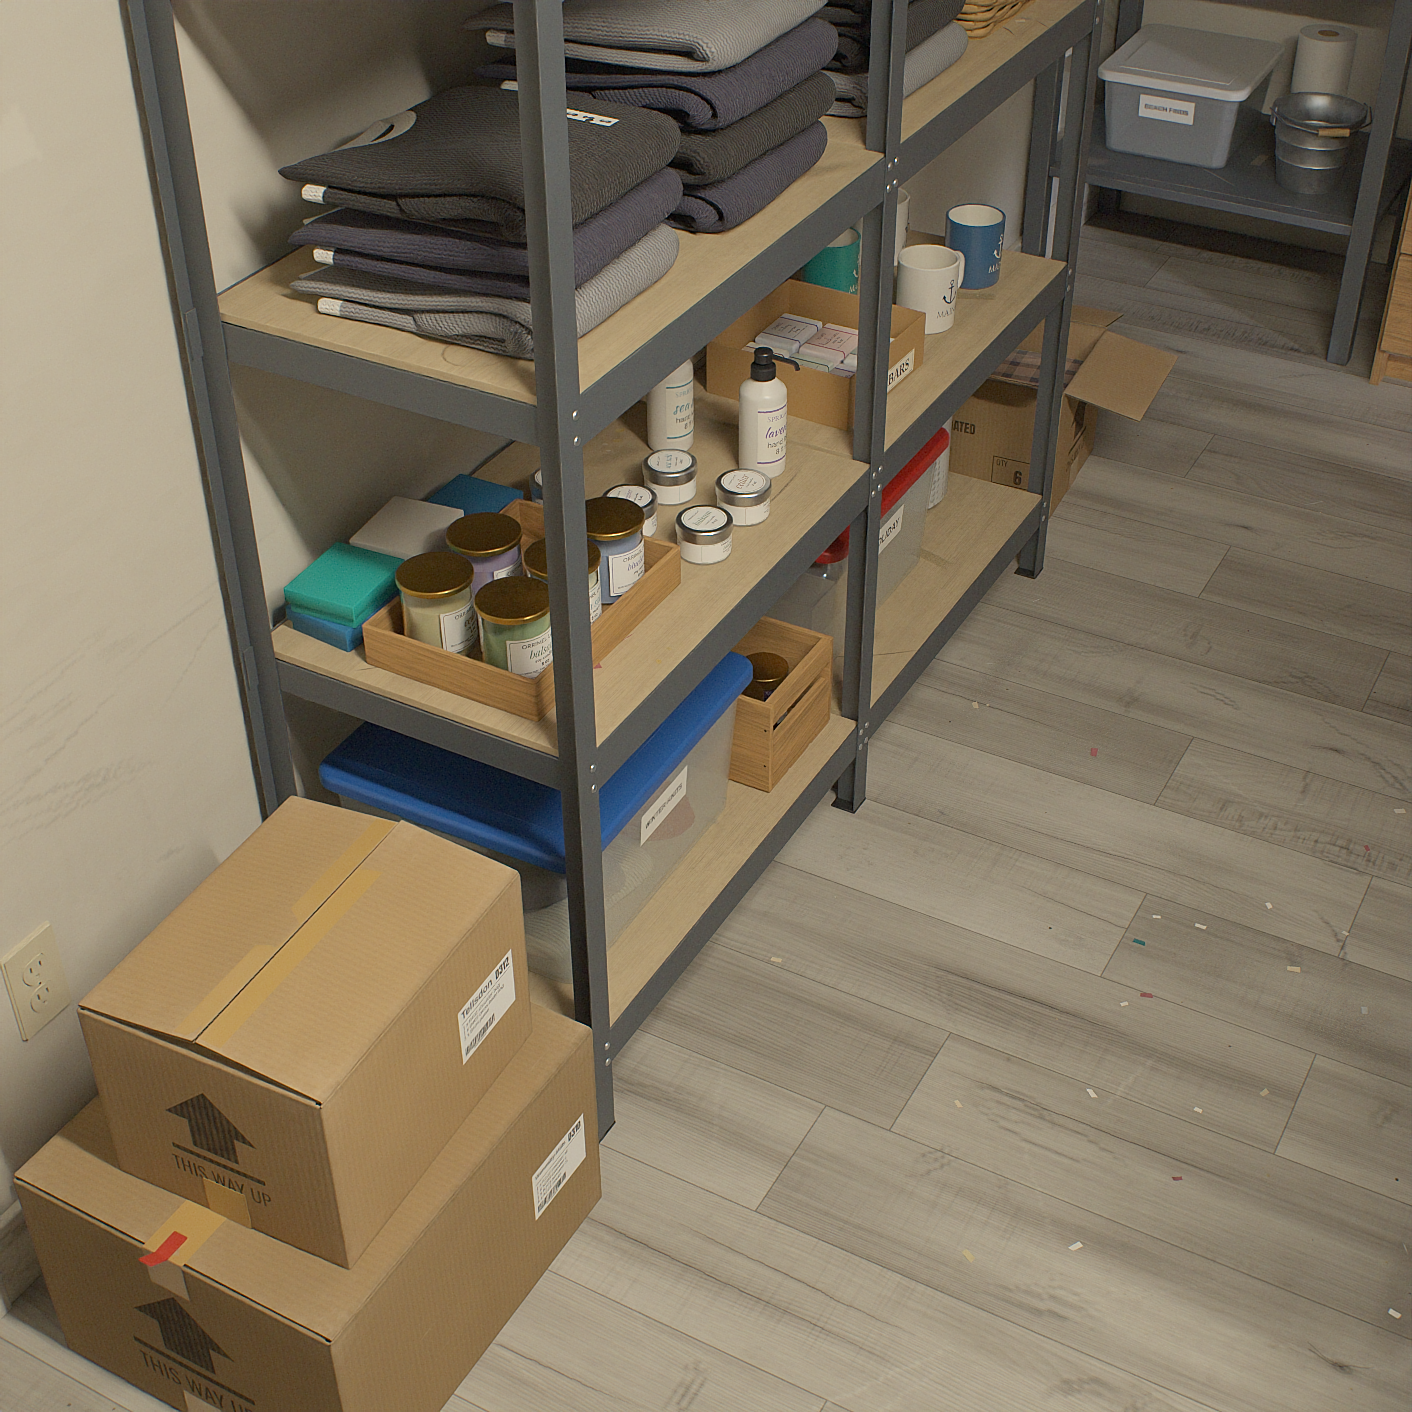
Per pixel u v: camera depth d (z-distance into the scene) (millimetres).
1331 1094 2369
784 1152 2306
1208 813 2789
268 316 1916
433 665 2089
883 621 2910
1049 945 2579
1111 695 3013
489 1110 1996
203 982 1811
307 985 1807
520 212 1741
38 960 2027
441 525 2252
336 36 2030
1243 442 3632
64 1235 1941
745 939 2592
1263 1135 2320
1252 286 4164
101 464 1910
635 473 2463
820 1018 2478
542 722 2057
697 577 2274
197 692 2144
